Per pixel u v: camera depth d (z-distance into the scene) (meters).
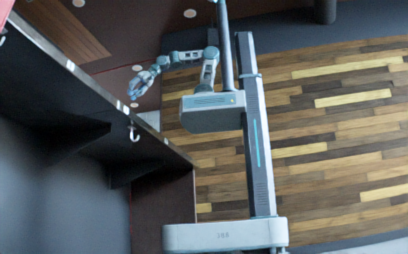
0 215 1.115
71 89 1.085
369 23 3.780
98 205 1.860
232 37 4.215
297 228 3.217
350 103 3.512
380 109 3.392
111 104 1.221
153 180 2.246
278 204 3.356
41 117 1.284
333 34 3.858
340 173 3.290
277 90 3.805
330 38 3.850
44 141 1.489
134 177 1.986
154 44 4.739
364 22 3.803
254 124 1.482
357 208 3.114
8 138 1.246
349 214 3.119
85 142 1.443
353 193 3.181
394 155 3.181
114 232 1.968
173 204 2.149
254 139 1.457
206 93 1.623
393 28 3.669
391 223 2.953
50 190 1.470
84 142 1.444
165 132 3.995
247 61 1.620
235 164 3.631
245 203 3.451
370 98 3.467
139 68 5.307
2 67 0.900
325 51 3.812
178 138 3.921
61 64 0.936
